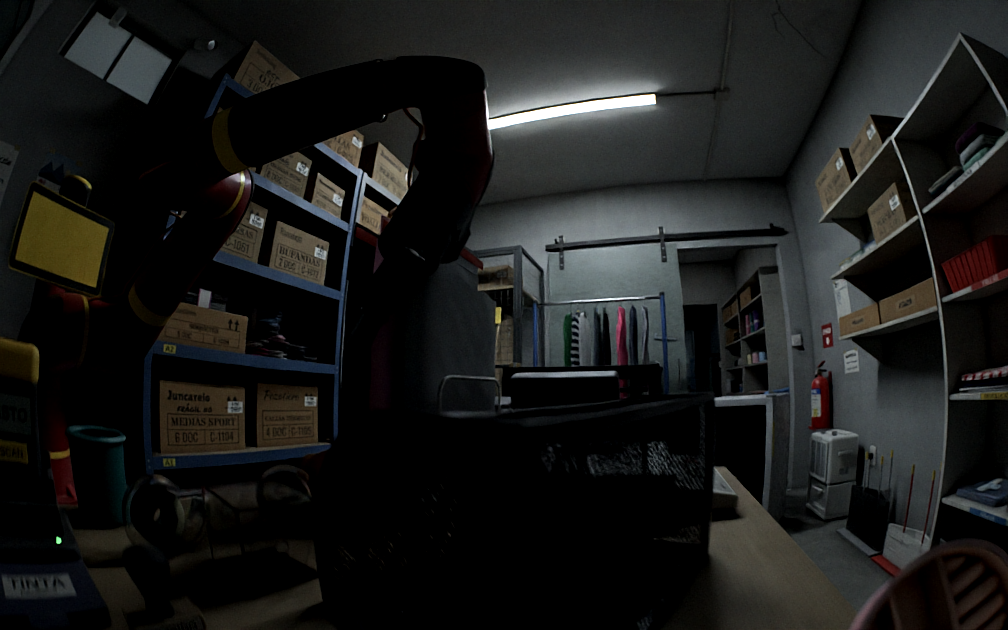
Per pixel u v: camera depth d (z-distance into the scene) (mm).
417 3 1435
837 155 1475
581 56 1845
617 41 1707
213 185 382
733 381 4371
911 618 63
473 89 391
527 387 856
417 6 1455
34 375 108
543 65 1931
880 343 1535
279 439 1404
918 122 771
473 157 455
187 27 1029
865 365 1735
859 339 1590
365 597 177
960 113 600
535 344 2821
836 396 2124
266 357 1332
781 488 1866
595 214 3377
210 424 1067
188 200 367
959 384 708
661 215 3185
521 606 103
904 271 1292
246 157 350
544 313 3345
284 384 1477
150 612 93
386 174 2256
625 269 3146
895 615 64
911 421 1195
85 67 582
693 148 2663
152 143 1046
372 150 2161
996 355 609
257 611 167
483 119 433
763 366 3819
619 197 3335
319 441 1659
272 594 196
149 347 497
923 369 1134
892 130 1013
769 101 1971
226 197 442
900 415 1306
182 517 214
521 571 106
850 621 126
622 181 3267
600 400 810
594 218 3373
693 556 264
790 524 1760
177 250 463
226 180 426
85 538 128
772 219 2856
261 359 1306
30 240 238
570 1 1458
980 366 670
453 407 597
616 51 1784
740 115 2180
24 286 489
